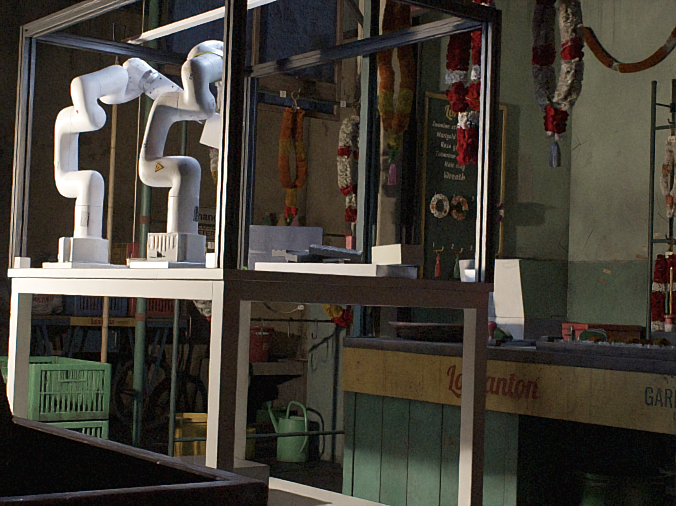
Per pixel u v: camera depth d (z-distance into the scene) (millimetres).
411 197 5848
